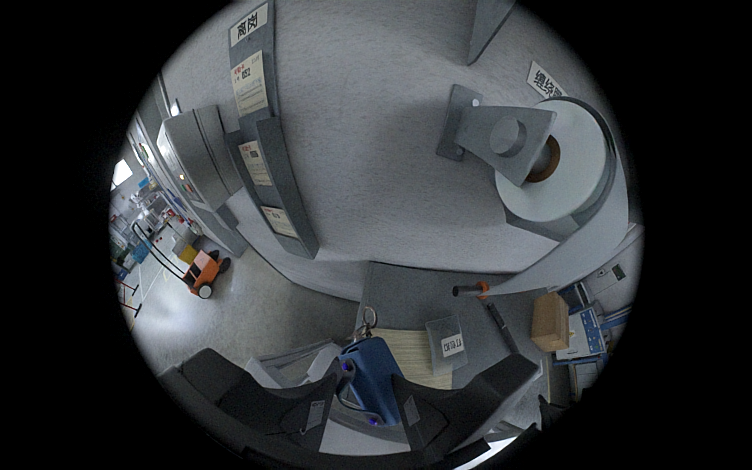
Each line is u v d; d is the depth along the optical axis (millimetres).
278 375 140
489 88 71
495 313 258
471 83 75
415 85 95
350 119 137
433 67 74
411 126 135
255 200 212
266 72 69
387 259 383
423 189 201
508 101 71
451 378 164
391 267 389
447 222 242
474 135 87
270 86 87
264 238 454
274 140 138
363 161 182
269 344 632
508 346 190
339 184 218
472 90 79
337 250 392
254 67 54
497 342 209
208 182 130
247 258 1133
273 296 937
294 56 64
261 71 62
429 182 190
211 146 111
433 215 236
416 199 217
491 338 223
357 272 499
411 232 281
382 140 155
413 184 198
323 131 151
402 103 115
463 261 339
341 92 110
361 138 156
